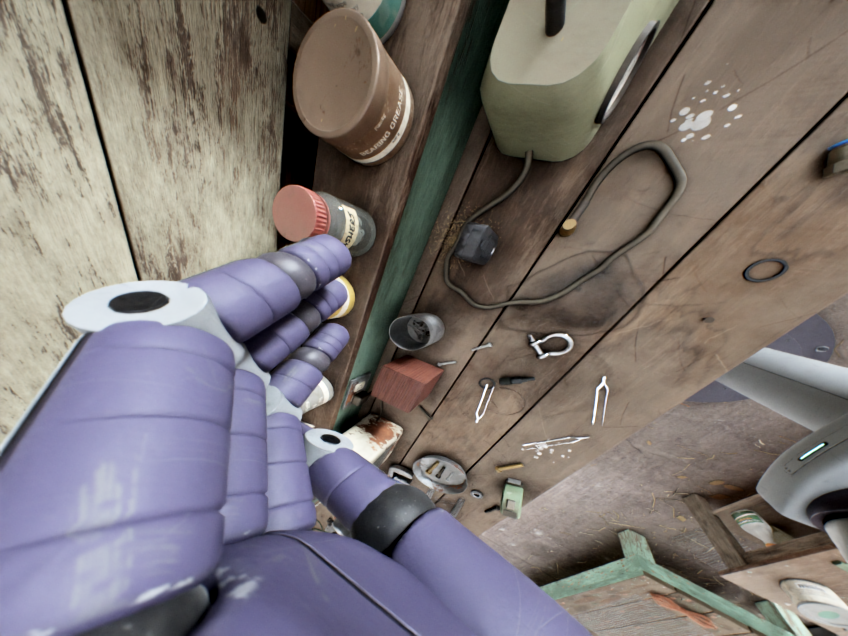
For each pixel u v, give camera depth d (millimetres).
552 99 229
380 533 61
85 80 172
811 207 261
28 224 185
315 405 475
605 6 190
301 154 399
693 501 1190
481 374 502
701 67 255
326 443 86
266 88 243
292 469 63
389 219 317
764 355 690
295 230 269
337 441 90
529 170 332
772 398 589
